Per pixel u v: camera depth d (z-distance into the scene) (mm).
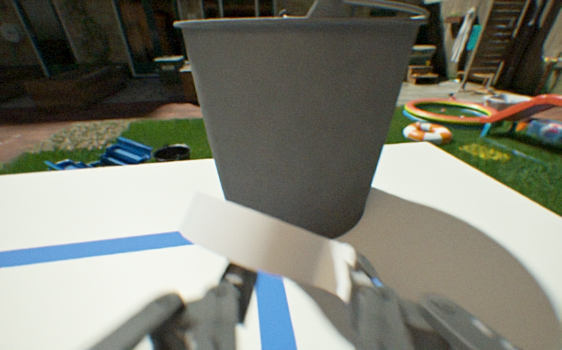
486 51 5133
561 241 348
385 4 194
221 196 452
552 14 4435
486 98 3610
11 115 4017
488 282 292
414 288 286
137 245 348
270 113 238
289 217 314
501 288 285
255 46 208
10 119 3827
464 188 468
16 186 488
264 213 320
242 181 305
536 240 350
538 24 4651
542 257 324
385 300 84
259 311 264
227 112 258
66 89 4188
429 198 441
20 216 407
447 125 3174
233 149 283
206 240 105
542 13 4504
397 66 246
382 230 371
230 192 340
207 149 2575
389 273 305
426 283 292
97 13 6303
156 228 379
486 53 5156
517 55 4902
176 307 85
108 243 352
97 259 328
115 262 323
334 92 226
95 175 523
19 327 252
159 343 84
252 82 226
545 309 264
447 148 2628
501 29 4952
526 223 381
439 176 507
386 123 288
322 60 209
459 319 75
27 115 4006
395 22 207
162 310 82
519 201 430
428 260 321
